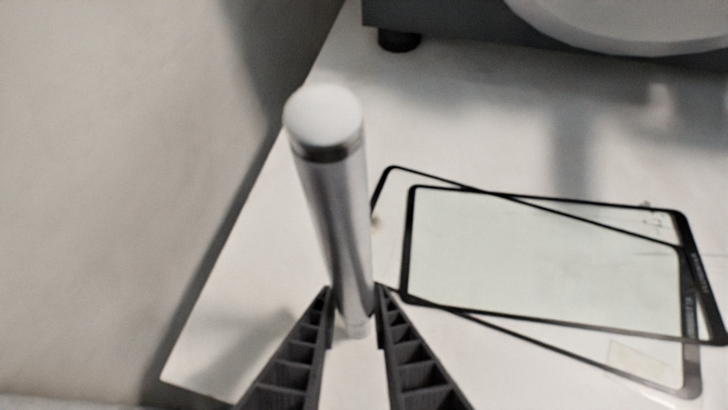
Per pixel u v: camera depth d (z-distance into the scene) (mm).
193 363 162
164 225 223
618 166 206
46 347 163
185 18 204
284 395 81
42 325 159
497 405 149
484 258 181
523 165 209
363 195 62
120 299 201
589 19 188
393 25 252
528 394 151
